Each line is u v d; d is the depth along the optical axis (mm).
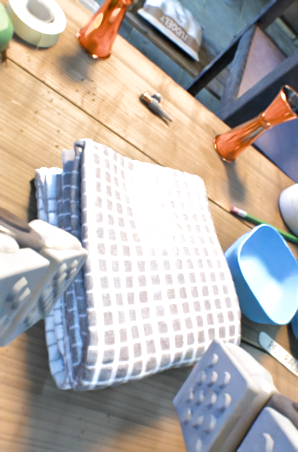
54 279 53
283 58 1087
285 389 370
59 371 227
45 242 51
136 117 383
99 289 200
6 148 277
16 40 323
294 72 601
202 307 251
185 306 241
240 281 331
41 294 52
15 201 266
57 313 228
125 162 268
